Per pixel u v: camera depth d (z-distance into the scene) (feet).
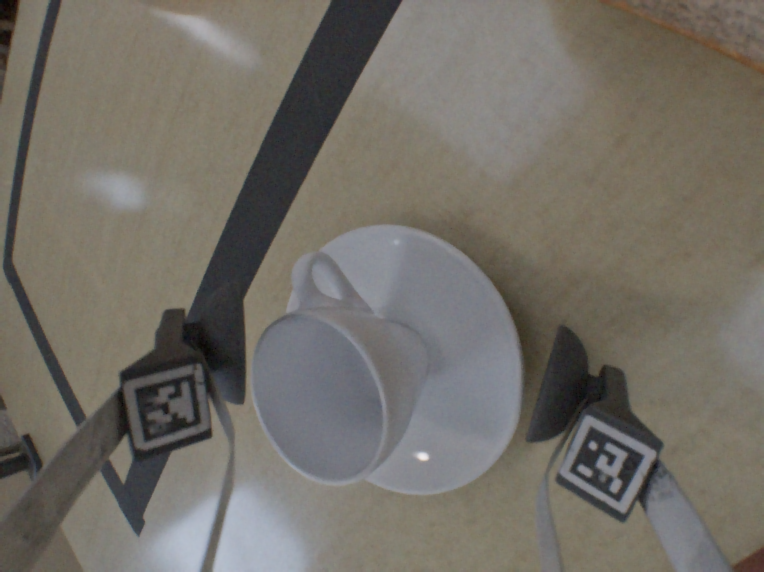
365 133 0.619
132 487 1.219
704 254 0.414
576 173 0.474
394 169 0.600
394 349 0.439
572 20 0.452
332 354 0.582
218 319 0.374
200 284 0.880
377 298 0.603
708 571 0.210
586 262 0.480
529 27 0.478
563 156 0.479
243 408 0.853
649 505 0.287
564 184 0.482
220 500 0.218
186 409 0.316
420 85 0.563
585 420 0.324
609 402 0.331
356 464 0.471
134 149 0.974
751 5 0.285
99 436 0.259
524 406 0.540
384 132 0.602
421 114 0.568
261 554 0.894
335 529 0.755
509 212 0.521
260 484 0.857
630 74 0.429
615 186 0.453
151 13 0.887
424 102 0.563
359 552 0.730
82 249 1.200
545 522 0.245
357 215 0.644
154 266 0.976
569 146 0.474
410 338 0.523
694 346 0.429
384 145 0.604
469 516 0.602
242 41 0.736
